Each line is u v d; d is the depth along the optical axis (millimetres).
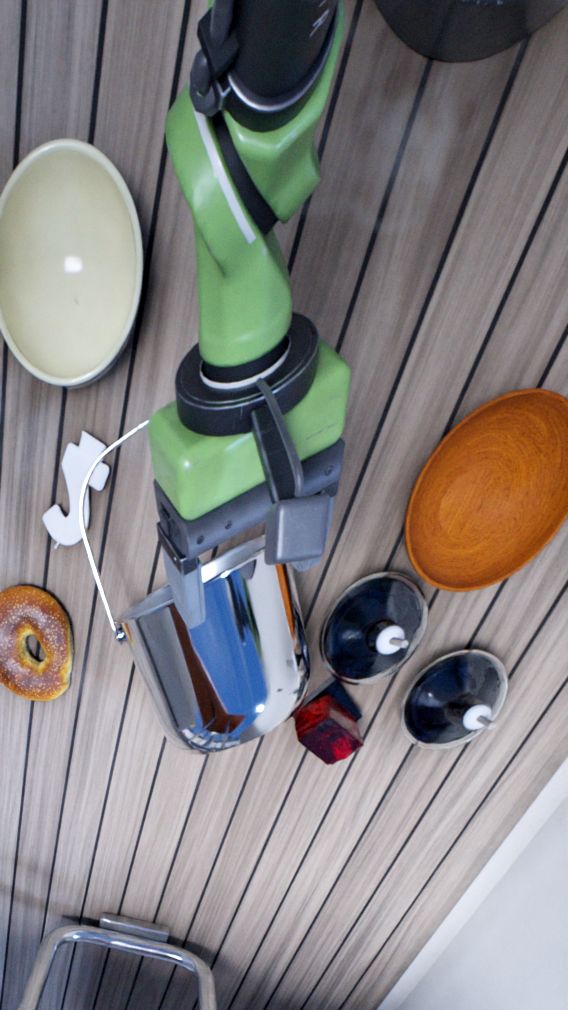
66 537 493
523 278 375
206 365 264
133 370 431
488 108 337
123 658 559
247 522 313
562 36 319
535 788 578
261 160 185
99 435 457
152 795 646
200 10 331
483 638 505
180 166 201
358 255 380
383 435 432
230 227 210
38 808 679
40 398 448
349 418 429
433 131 345
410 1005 770
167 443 283
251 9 154
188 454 274
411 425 427
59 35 344
